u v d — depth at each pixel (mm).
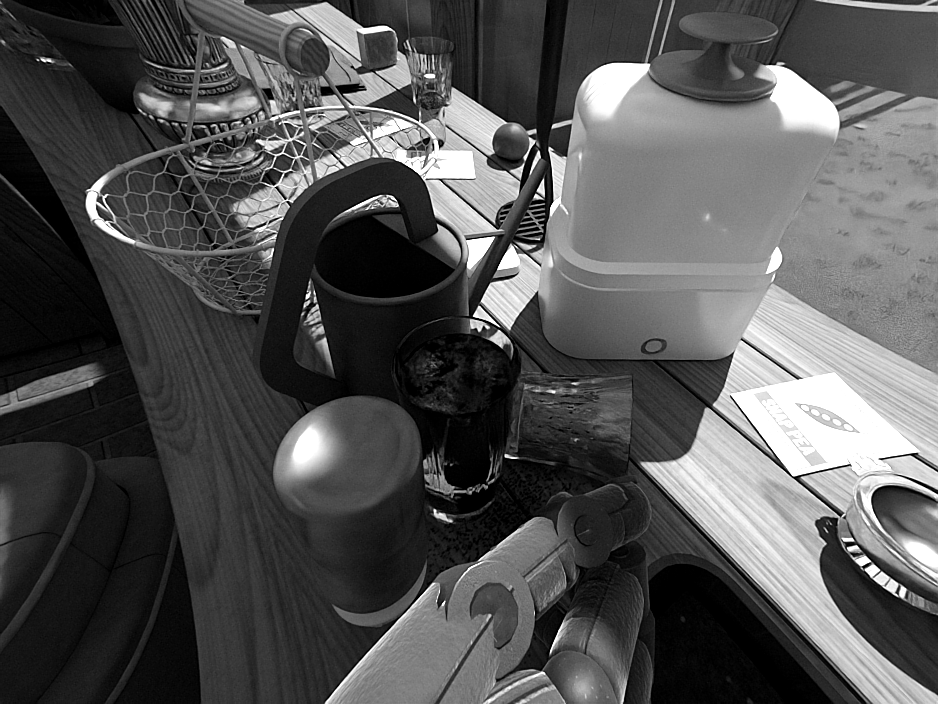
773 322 561
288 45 407
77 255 1370
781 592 364
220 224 572
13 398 1380
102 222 433
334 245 396
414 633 117
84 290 1414
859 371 517
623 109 358
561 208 478
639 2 1318
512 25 1599
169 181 687
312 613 336
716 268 437
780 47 589
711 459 433
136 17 583
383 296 467
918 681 346
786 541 389
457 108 925
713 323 475
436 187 725
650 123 356
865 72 1008
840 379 505
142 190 667
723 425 459
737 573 370
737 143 365
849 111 3109
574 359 504
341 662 320
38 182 1316
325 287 335
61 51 762
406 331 351
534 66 2550
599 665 127
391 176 331
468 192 721
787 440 450
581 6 2517
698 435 449
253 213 648
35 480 625
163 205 647
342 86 937
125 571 672
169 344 488
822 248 2086
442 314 361
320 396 386
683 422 458
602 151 371
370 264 436
